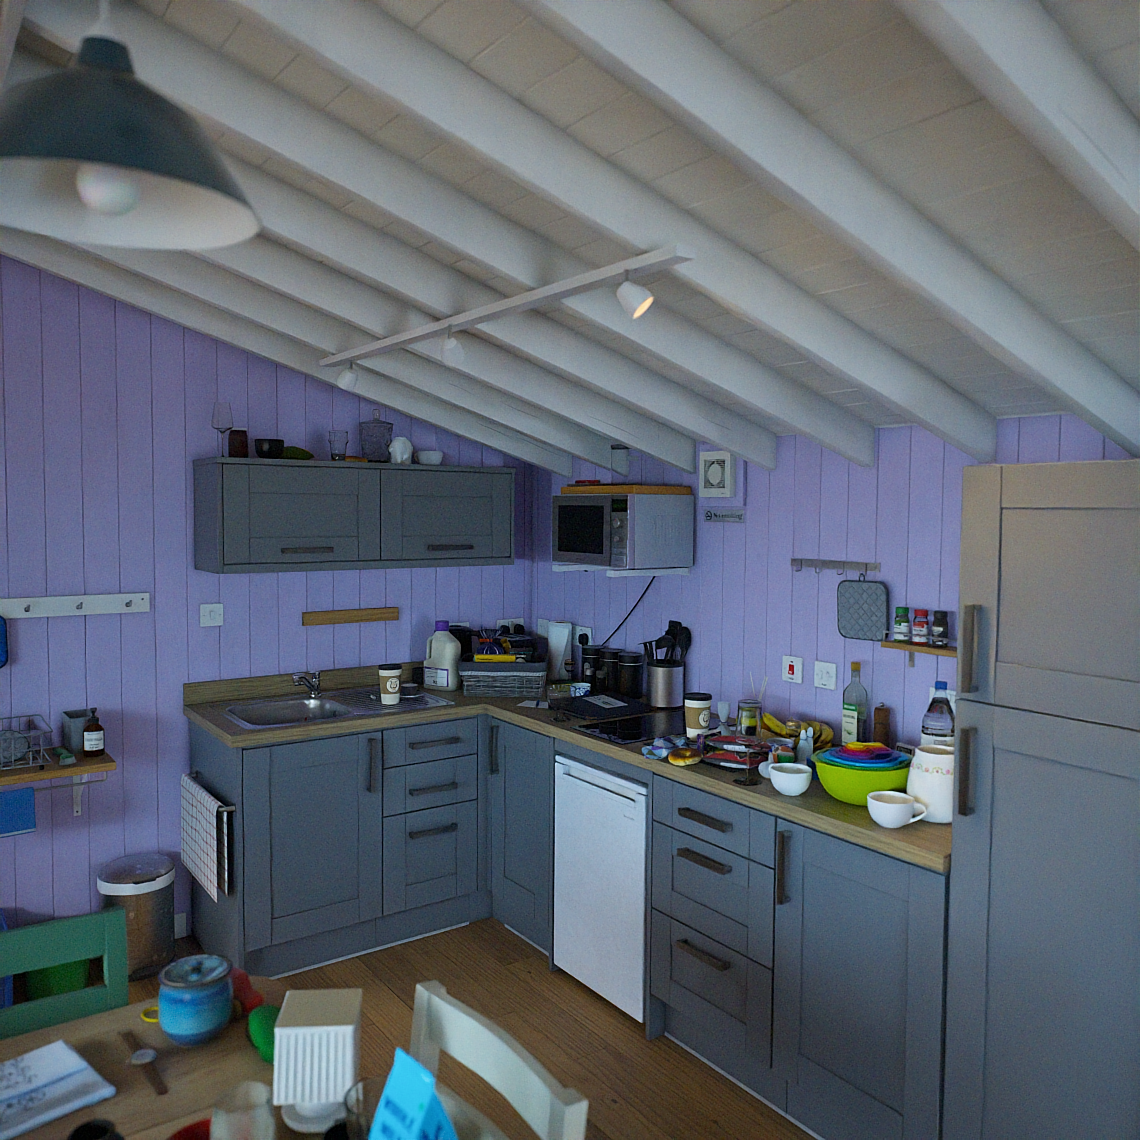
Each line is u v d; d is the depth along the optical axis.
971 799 2.089
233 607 3.755
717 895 2.749
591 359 2.823
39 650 3.372
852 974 2.370
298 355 3.533
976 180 1.617
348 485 3.674
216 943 3.453
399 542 3.810
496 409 3.572
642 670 3.870
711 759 2.819
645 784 3.036
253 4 1.436
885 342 2.344
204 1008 1.604
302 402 3.874
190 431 3.628
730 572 3.497
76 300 3.384
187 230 1.127
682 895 2.863
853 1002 2.369
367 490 3.720
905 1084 2.246
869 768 2.421
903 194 1.708
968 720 2.090
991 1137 2.081
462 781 3.711
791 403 2.749
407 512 3.832
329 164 1.925
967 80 1.389
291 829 3.329
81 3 1.657
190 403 3.623
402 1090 1.122
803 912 2.491
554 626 4.214
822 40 1.380
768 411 2.699
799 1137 2.553
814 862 2.448
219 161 0.973
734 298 2.043
